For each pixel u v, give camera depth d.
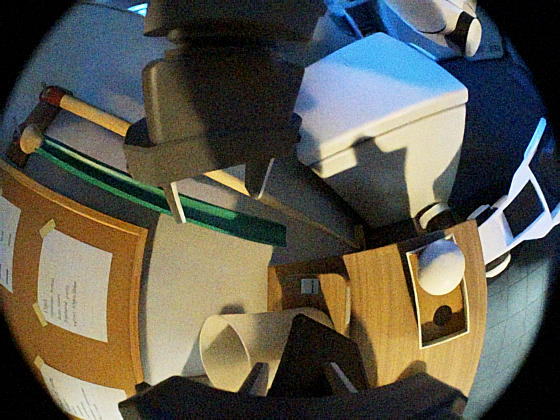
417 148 0.385
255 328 0.150
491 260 0.194
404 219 0.873
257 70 0.065
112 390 0.072
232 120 0.082
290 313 0.212
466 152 0.653
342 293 0.240
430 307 0.146
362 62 0.411
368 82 0.376
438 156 0.392
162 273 0.231
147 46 0.256
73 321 0.086
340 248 0.770
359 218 1.136
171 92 0.054
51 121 0.088
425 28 0.063
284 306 0.300
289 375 0.077
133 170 0.076
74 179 0.143
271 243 0.339
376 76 0.360
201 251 0.296
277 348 0.141
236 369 0.168
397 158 0.437
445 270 0.106
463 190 0.656
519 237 0.101
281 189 0.540
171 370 0.171
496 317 0.257
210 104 0.069
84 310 0.108
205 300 0.271
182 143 0.074
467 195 0.631
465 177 0.653
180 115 0.065
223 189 0.374
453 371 0.080
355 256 0.277
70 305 0.093
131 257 0.192
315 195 0.714
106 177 0.165
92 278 0.136
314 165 0.506
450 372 0.083
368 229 1.068
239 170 0.426
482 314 0.091
